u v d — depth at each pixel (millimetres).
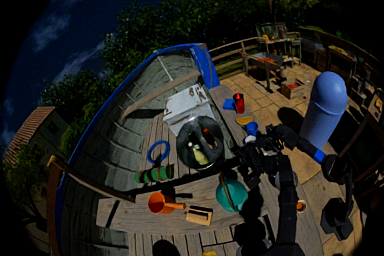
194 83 1859
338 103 486
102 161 1033
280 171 261
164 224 484
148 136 1614
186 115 1108
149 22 9144
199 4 9087
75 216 463
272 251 111
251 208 399
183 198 554
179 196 570
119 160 1256
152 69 2280
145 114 1972
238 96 829
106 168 1053
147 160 1291
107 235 605
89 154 915
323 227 199
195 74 1357
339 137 889
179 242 598
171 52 1977
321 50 1359
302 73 2076
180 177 977
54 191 218
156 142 1384
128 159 1356
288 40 1933
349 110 895
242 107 866
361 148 377
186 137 1066
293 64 2323
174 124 1162
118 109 1566
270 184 518
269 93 2131
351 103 893
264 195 497
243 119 855
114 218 592
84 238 397
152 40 10969
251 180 321
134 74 1882
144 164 1270
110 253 482
